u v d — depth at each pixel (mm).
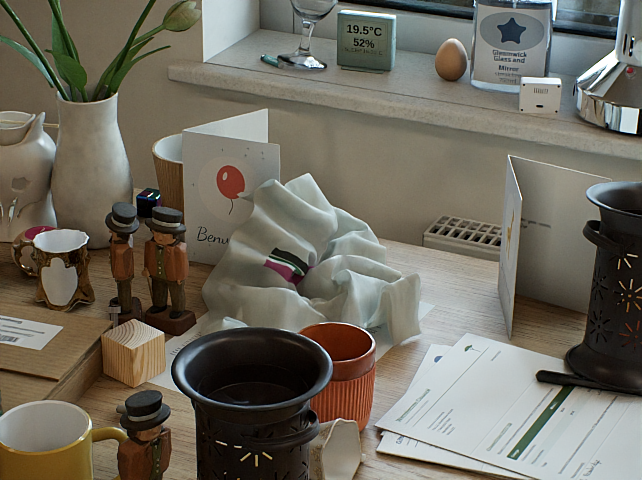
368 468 1279
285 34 2033
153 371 1413
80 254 1521
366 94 1807
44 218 1709
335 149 1885
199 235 1636
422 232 1880
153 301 1509
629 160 1716
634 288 1361
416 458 1287
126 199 1667
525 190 1535
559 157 1754
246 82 1860
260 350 1143
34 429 1206
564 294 1557
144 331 1410
